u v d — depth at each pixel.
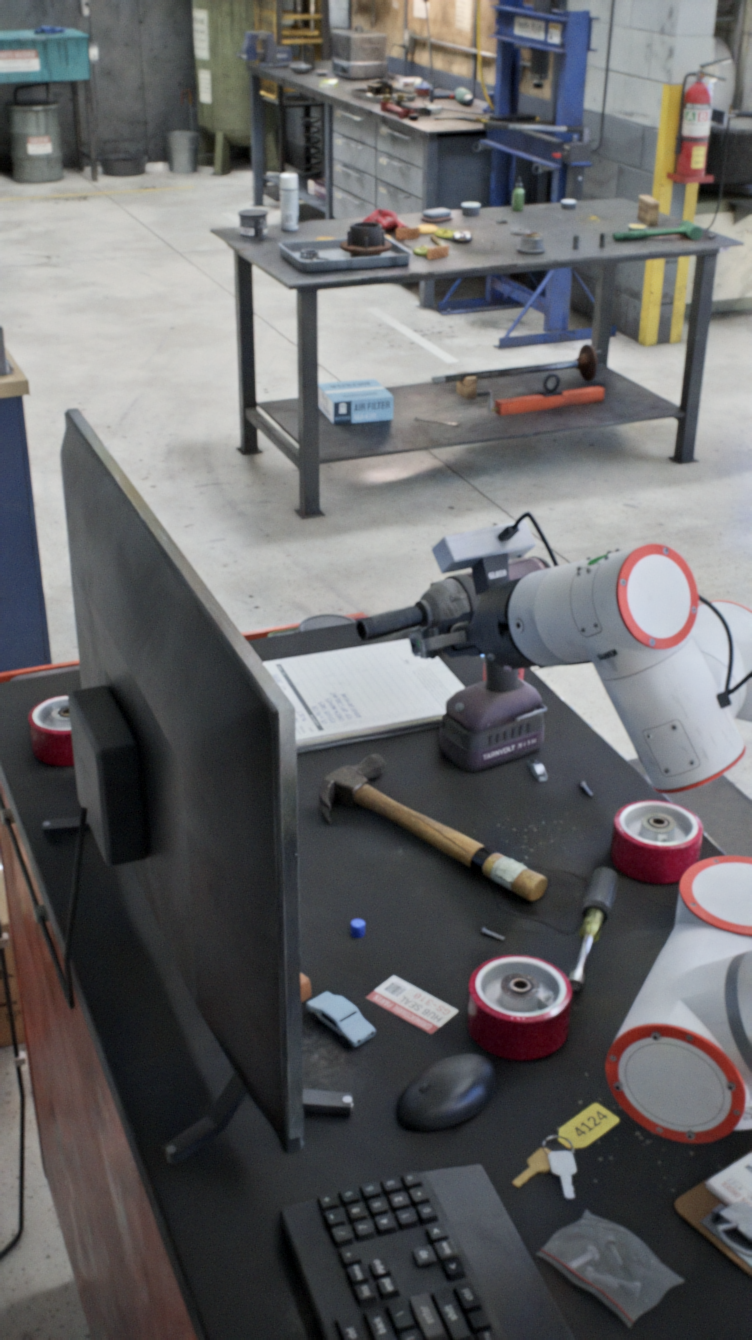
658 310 7.386
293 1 10.217
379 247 5.252
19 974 2.314
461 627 1.276
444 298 7.965
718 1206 1.283
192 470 5.897
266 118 11.300
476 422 5.796
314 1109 1.392
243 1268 1.245
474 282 8.562
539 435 6.291
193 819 1.242
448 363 7.180
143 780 1.405
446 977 1.572
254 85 9.987
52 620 4.729
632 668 1.137
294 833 1.128
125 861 1.442
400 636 2.261
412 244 5.514
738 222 7.653
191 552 5.201
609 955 1.606
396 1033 1.496
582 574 1.149
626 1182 1.330
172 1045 1.478
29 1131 2.833
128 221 9.916
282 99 10.280
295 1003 1.207
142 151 11.741
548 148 7.113
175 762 1.256
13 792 1.875
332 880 1.719
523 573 1.842
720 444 6.212
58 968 1.668
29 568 4.006
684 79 6.792
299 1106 1.262
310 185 9.705
